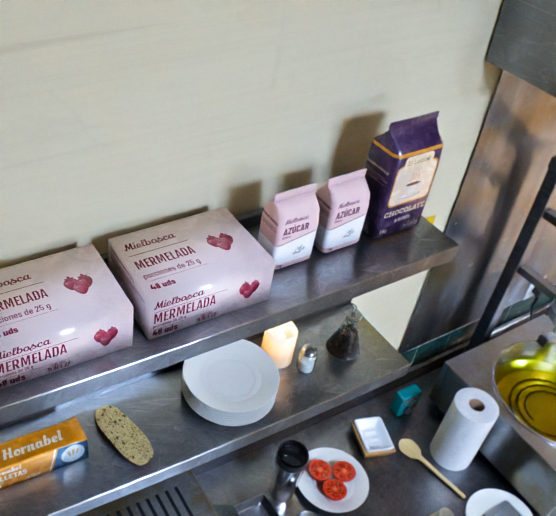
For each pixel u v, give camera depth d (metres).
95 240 1.240
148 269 1.131
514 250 1.884
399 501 1.812
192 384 1.422
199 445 1.374
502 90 1.497
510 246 1.953
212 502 1.822
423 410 2.058
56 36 0.980
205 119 1.187
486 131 1.560
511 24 1.330
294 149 1.325
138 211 1.244
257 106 1.221
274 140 1.288
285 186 1.376
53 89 1.028
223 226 1.224
